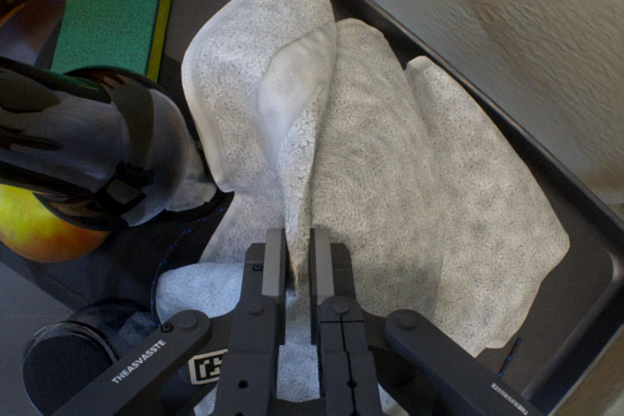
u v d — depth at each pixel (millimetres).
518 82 428
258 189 255
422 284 247
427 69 266
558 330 303
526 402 118
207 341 140
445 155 273
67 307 309
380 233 219
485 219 267
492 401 119
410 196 240
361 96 246
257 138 212
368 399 114
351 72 253
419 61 267
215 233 294
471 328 276
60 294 308
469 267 275
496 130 270
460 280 278
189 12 302
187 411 142
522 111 471
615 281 300
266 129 188
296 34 199
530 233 269
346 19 289
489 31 390
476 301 275
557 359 302
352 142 229
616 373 316
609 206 486
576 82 357
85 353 228
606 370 327
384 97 253
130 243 306
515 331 294
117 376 124
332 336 137
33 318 310
